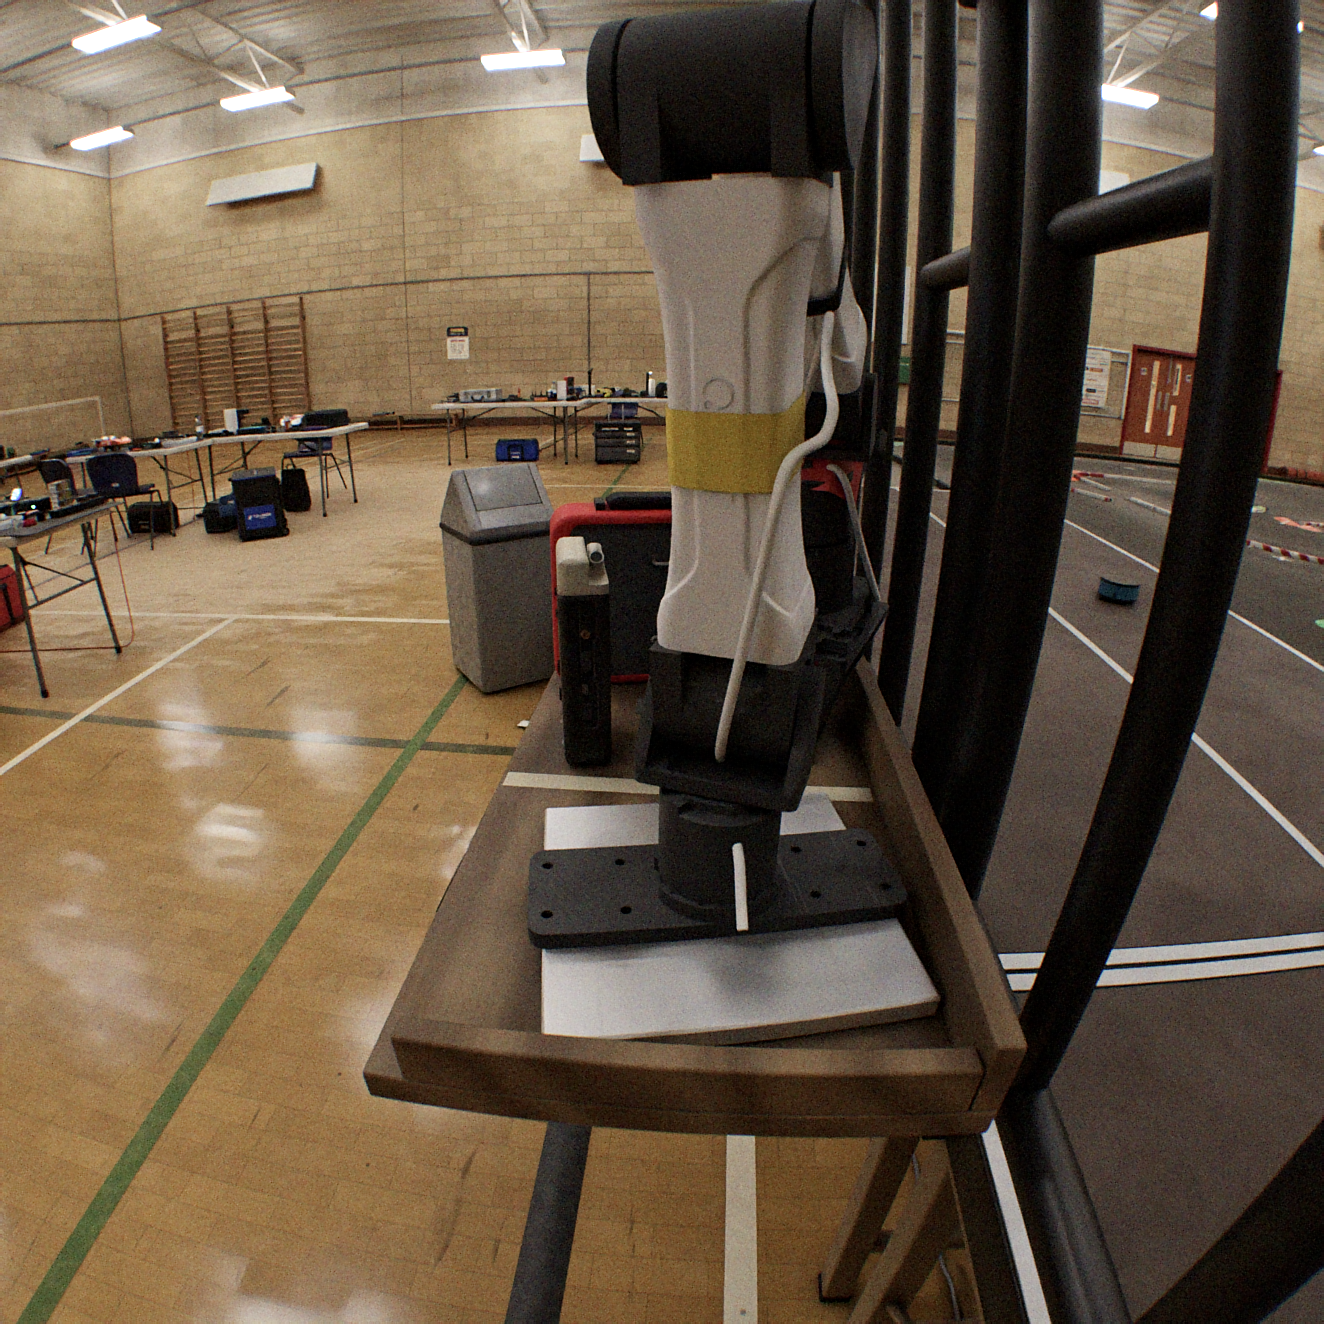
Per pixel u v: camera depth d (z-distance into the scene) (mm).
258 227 12458
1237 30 152
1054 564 368
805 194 228
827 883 390
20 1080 1130
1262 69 151
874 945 358
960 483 441
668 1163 1143
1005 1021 271
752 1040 318
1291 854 658
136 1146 1059
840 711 635
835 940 363
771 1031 317
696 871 358
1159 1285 303
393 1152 1134
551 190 12006
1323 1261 122
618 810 472
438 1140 1165
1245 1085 417
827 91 202
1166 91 10163
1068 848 699
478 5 9748
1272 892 606
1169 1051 457
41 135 10046
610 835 447
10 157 9492
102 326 12802
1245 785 789
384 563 4656
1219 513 205
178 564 4753
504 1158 1142
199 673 3025
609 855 413
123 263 12784
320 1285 893
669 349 273
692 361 270
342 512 6244
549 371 13301
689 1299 917
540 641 2913
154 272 12851
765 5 205
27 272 10585
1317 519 7741
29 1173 957
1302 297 11242
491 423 13732
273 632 3498
